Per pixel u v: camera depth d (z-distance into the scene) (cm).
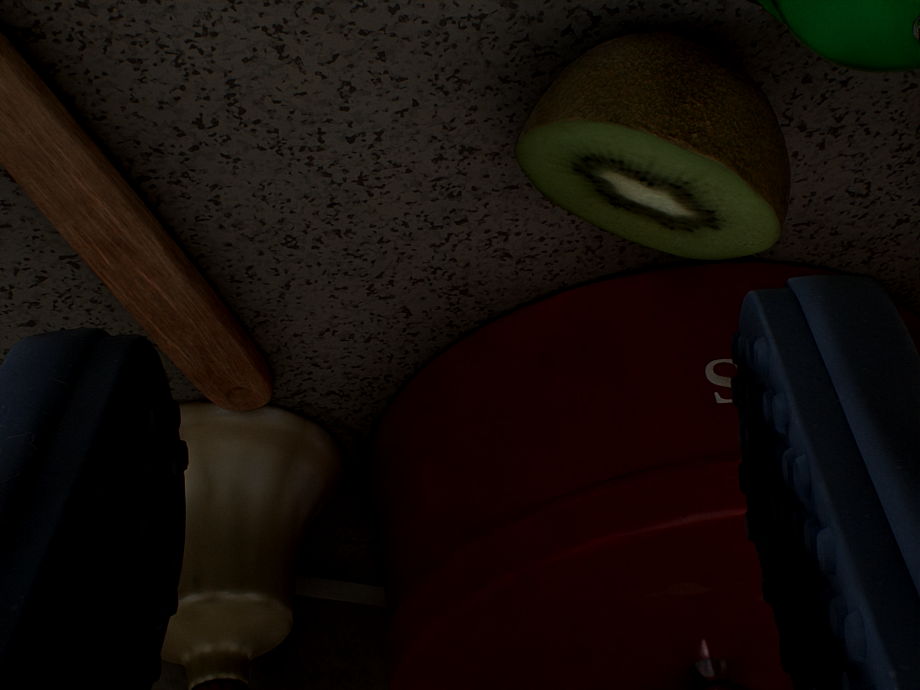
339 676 53.4
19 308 39.6
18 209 36.5
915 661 8.6
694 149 31.4
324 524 51.4
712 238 34.7
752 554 39.2
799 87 36.7
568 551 38.1
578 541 38.1
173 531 13.7
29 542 10.3
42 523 10.5
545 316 41.8
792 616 11.3
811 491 10.5
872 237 42.2
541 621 40.8
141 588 12.2
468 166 37.4
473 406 42.0
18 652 9.5
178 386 43.5
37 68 32.9
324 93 34.7
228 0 32.1
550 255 40.8
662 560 38.8
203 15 32.3
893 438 10.5
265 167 36.5
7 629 9.6
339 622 54.6
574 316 41.5
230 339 40.3
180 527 14.0
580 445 39.5
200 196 37.0
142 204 36.0
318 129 35.7
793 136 38.2
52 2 31.5
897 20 28.4
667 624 41.9
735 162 31.6
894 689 8.5
